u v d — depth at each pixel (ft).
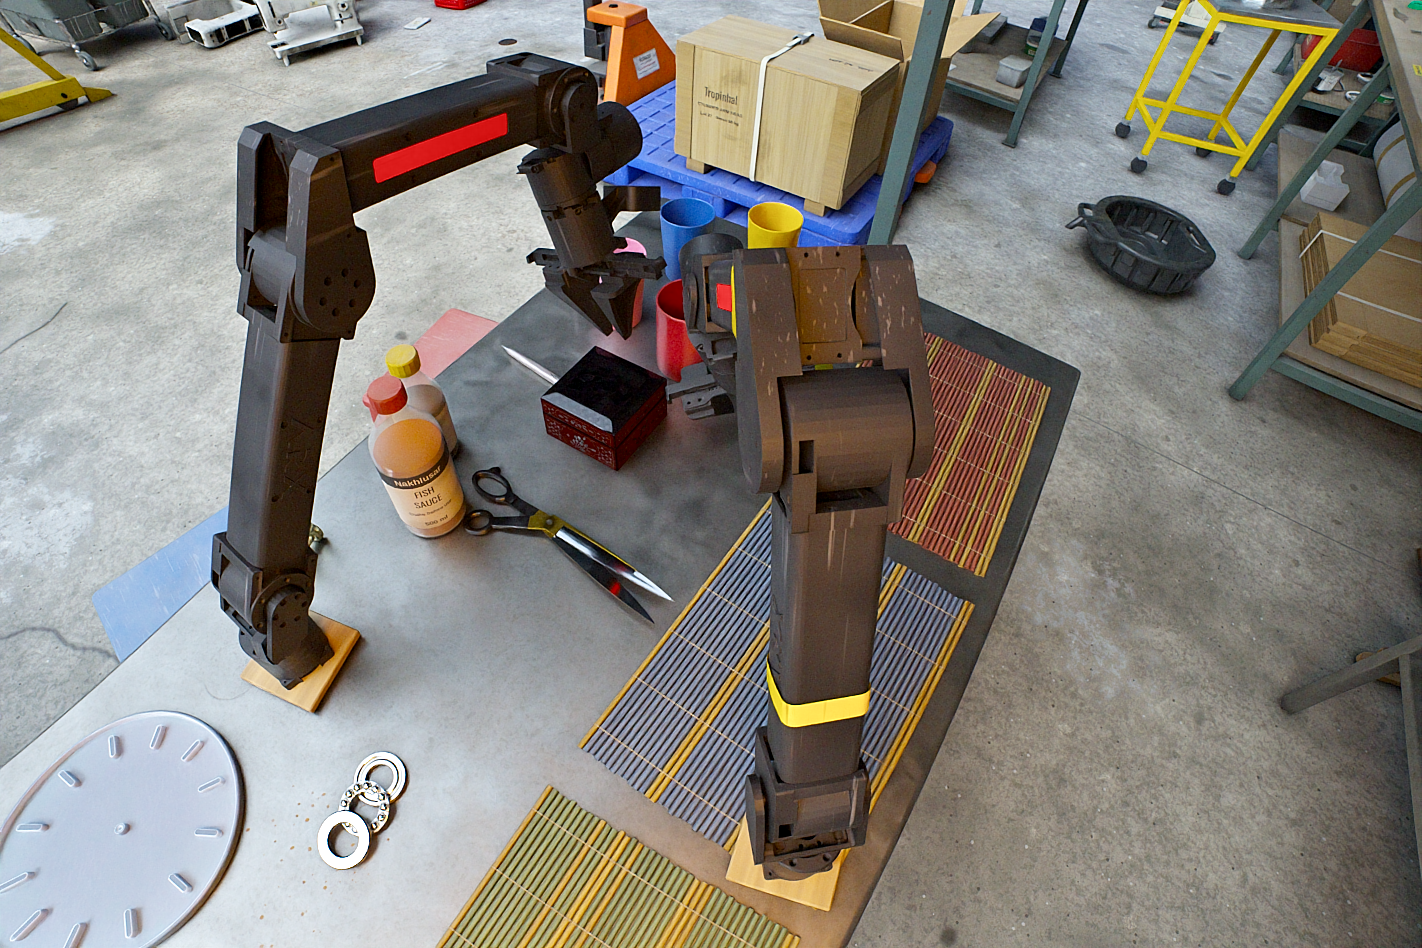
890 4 7.793
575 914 1.651
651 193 2.201
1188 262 7.321
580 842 1.751
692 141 7.099
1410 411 5.577
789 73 5.989
